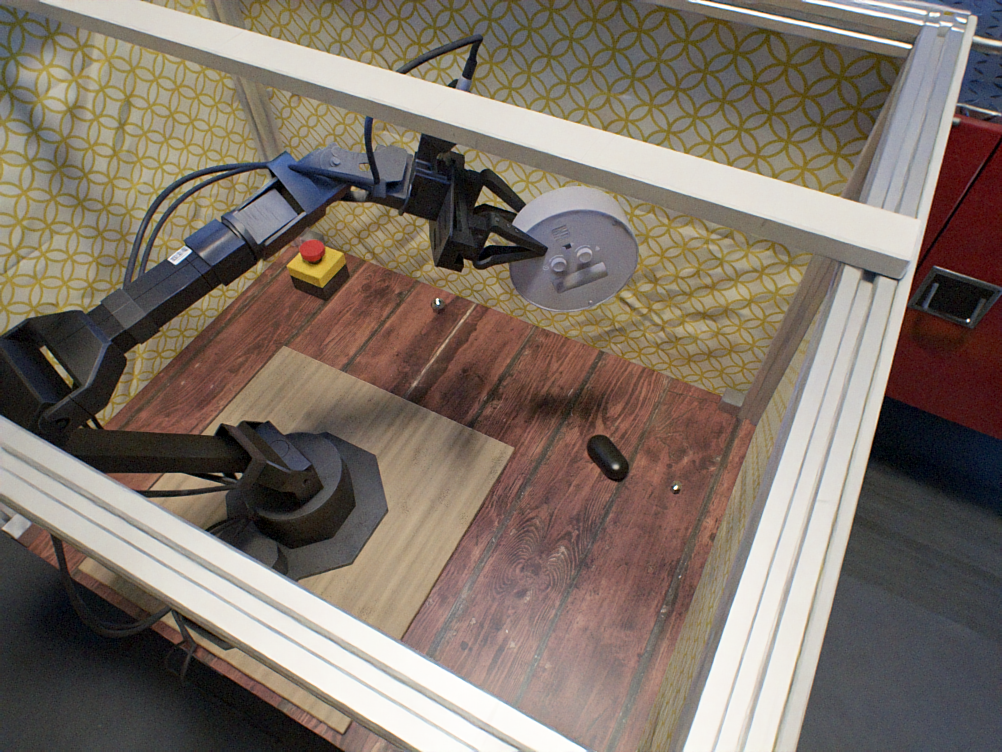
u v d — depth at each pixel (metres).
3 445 0.314
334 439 0.951
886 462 1.815
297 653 0.256
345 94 0.459
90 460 0.576
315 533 0.841
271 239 0.580
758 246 0.789
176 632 0.816
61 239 0.828
